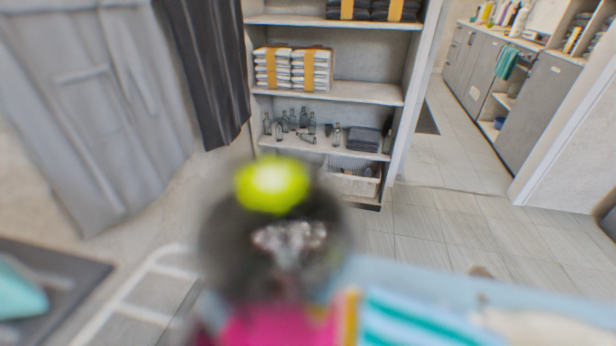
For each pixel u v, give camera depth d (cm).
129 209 67.2
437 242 151.0
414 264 138.7
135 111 65.7
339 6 108.6
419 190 190.7
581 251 146.7
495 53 251.1
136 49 61.5
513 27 226.1
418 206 176.4
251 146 160.3
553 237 155.0
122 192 65.0
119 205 62.6
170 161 80.9
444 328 28.7
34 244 41.2
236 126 117.4
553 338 30.5
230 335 30.6
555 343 30.1
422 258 141.9
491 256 143.3
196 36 84.2
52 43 46.1
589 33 152.1
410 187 193.5
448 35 436.9
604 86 127.3
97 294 71.2
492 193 188.6
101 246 70.4
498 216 169.1
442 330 28.5
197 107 90.8
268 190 16.9
